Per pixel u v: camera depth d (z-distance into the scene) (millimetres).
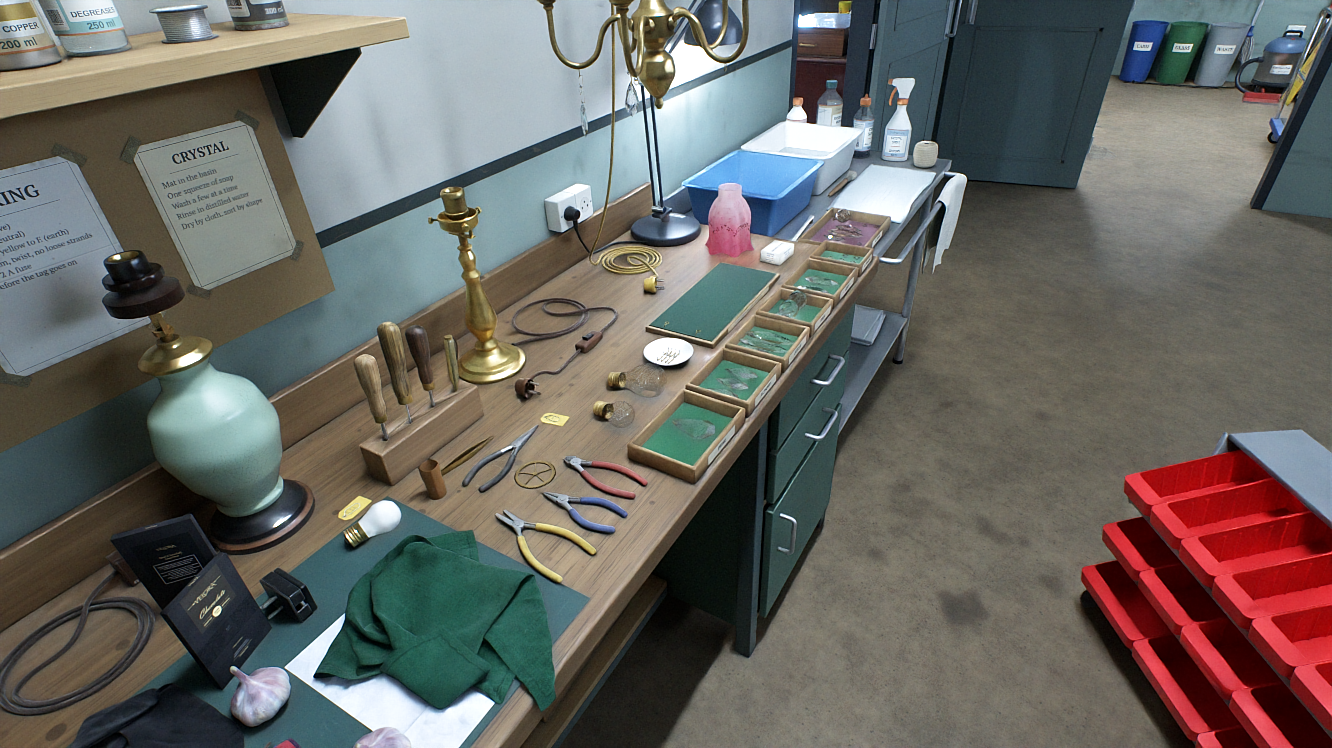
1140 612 1686
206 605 709
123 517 901
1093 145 5019
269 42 694
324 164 1031
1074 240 3674
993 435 2379
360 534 892
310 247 1019
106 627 818
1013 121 4218
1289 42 5792
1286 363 2659
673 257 1621
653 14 1091
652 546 887
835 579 1902
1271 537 1386
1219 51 6161
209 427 804
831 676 1664
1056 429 2392
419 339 992
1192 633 1378
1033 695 1604
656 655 1731
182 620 682
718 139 2100
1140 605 1699
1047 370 2688
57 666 777
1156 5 6443
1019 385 2614
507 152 1350
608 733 1572
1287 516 1358
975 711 1578
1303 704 1184
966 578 1886
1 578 803
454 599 805
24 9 592
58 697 739
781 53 2329
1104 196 4180
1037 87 4073
